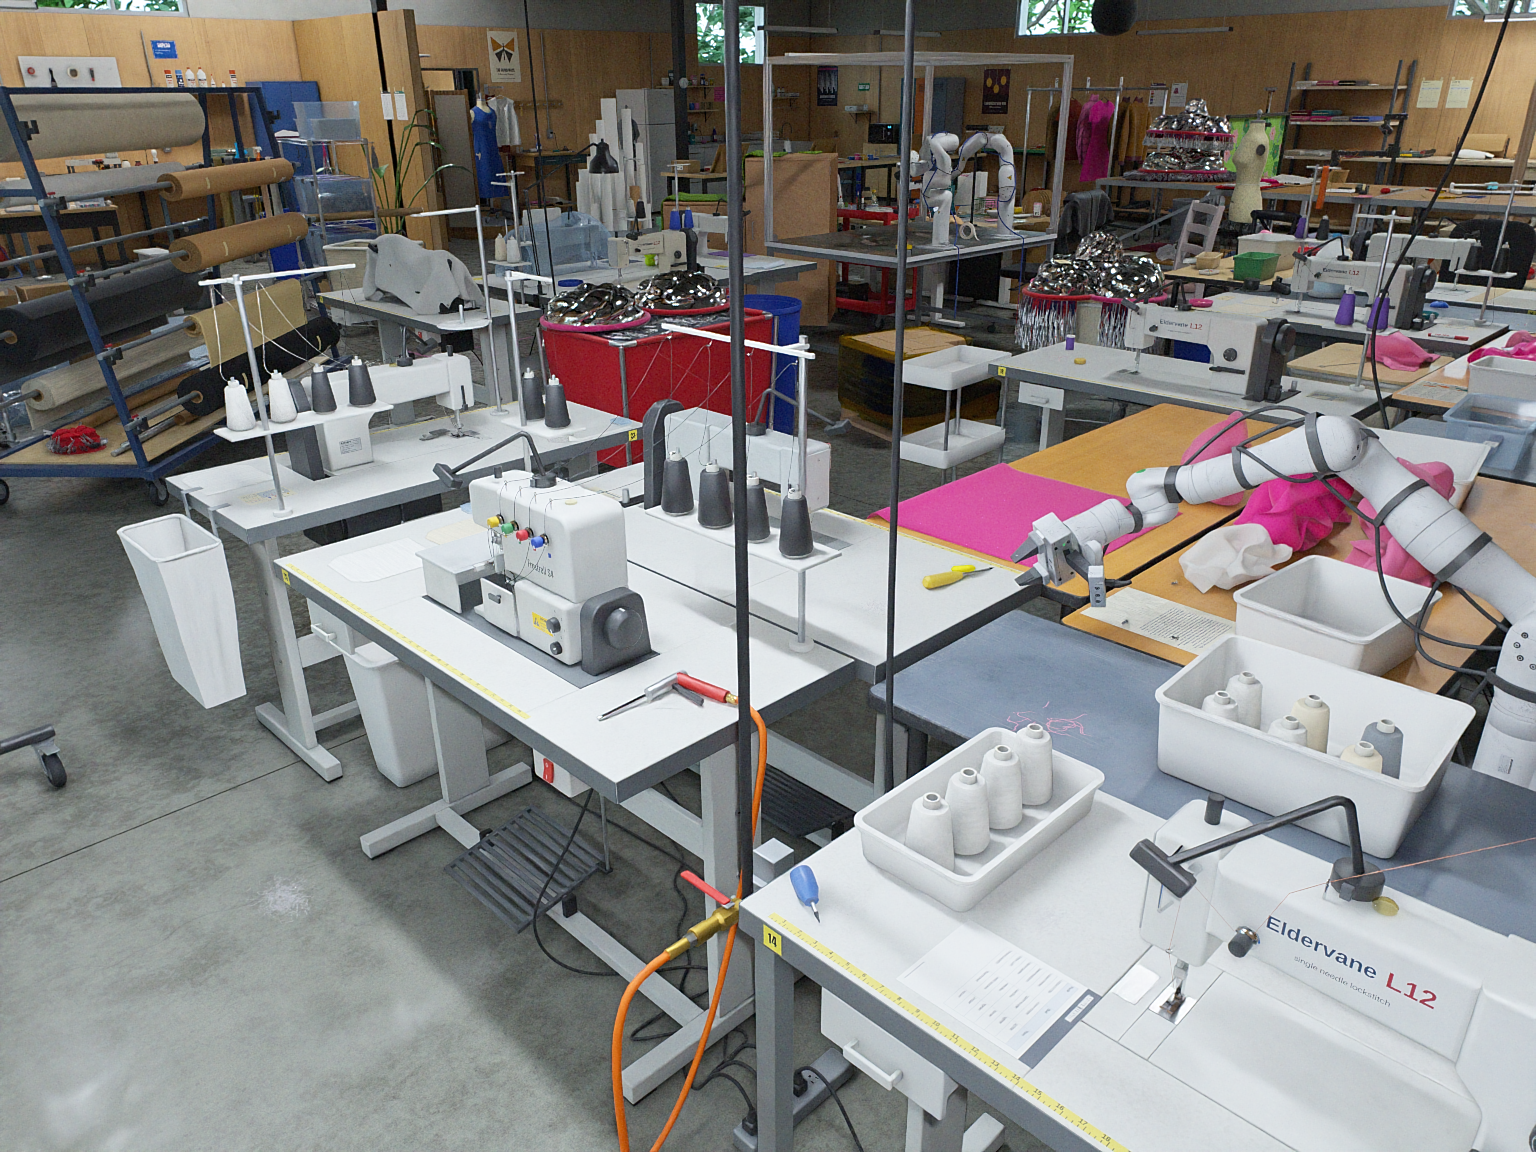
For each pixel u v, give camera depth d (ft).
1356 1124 3.536
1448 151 41.365
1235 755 5.138
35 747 9.563
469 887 8.075
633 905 8.232
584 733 5.725
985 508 8.883
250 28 41.227
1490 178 40.693
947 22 54.476
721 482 6.388
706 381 16.023
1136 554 8.006
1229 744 5.138
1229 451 10.225
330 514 8.901
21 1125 6.523
